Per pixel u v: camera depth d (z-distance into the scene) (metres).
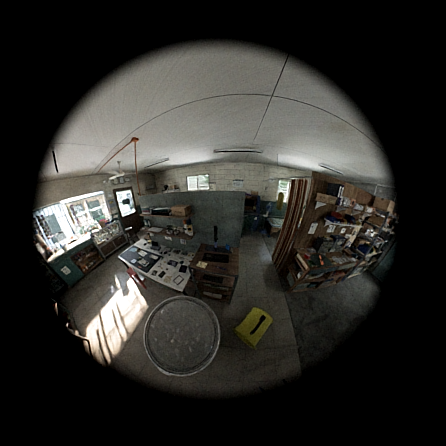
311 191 0.860
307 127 0.524
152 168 2.859
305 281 0.953
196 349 0.250
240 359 0.389
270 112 0.524
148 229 1.234
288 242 1.334
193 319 0.438
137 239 2.791
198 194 0.979
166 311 0.461
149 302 1.014
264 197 3.320
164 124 0.728
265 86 0.246
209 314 0.483
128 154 1.199
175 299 0.577
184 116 0.662
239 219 0.998
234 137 1.234
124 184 2.427
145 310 0.867
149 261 1.096
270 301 1.076
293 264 1.341
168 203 1.109
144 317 0.760
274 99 0.347
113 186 2.012
